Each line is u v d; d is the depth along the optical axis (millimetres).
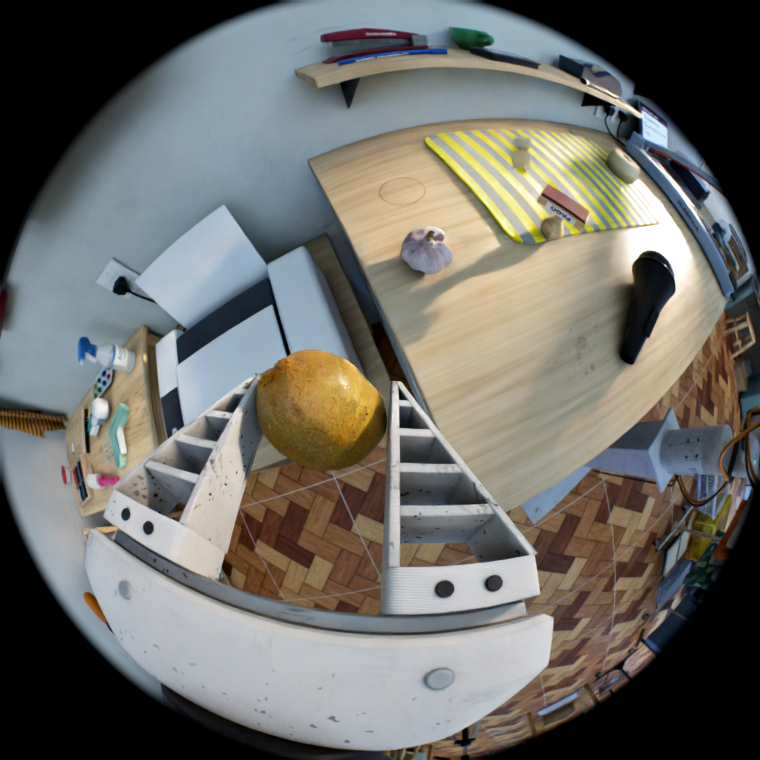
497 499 241
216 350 421
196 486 62
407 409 99
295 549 1101
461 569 51
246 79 155
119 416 460
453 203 305
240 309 435
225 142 258
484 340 270
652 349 231
